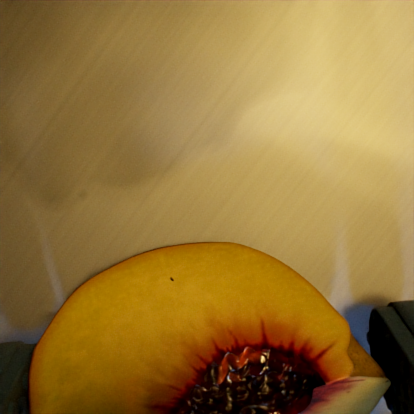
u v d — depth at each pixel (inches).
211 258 4.63
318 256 5.08
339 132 4.96
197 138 5.01
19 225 5.16
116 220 5.12
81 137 5.05
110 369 4.15
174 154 5.04
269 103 4.96
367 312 5.12
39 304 5.23
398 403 4.09
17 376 4.11
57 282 5.20
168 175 5.06
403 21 4.84
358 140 4.96
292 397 4.11
